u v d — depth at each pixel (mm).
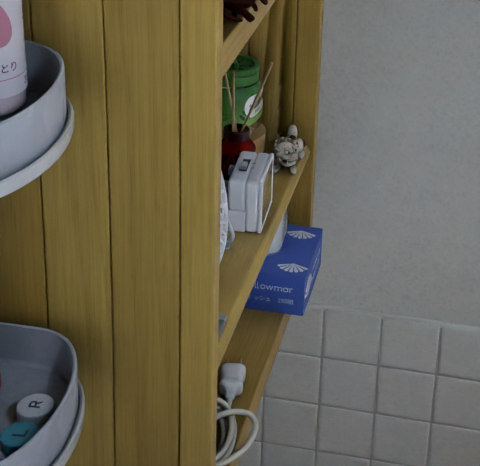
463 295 1561
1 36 778
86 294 936
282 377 1660
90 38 841
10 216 917
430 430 1654
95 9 831
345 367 1634
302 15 1314
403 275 1565
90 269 925
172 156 870
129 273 920
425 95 1452
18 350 960
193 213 887
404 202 1519
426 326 1583
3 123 714
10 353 963
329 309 1602
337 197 1534
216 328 942
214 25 820
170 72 841
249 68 1289
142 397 969
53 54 826
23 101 813
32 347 956
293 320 1617
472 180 1489
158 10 823
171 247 903
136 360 954
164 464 994
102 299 935
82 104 865
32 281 940
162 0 819
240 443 1117
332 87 1470
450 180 1494
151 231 900
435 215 1519
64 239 918
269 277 1284
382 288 1579
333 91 1472
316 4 1306
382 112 1472
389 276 1570
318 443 1698
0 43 779
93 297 936
